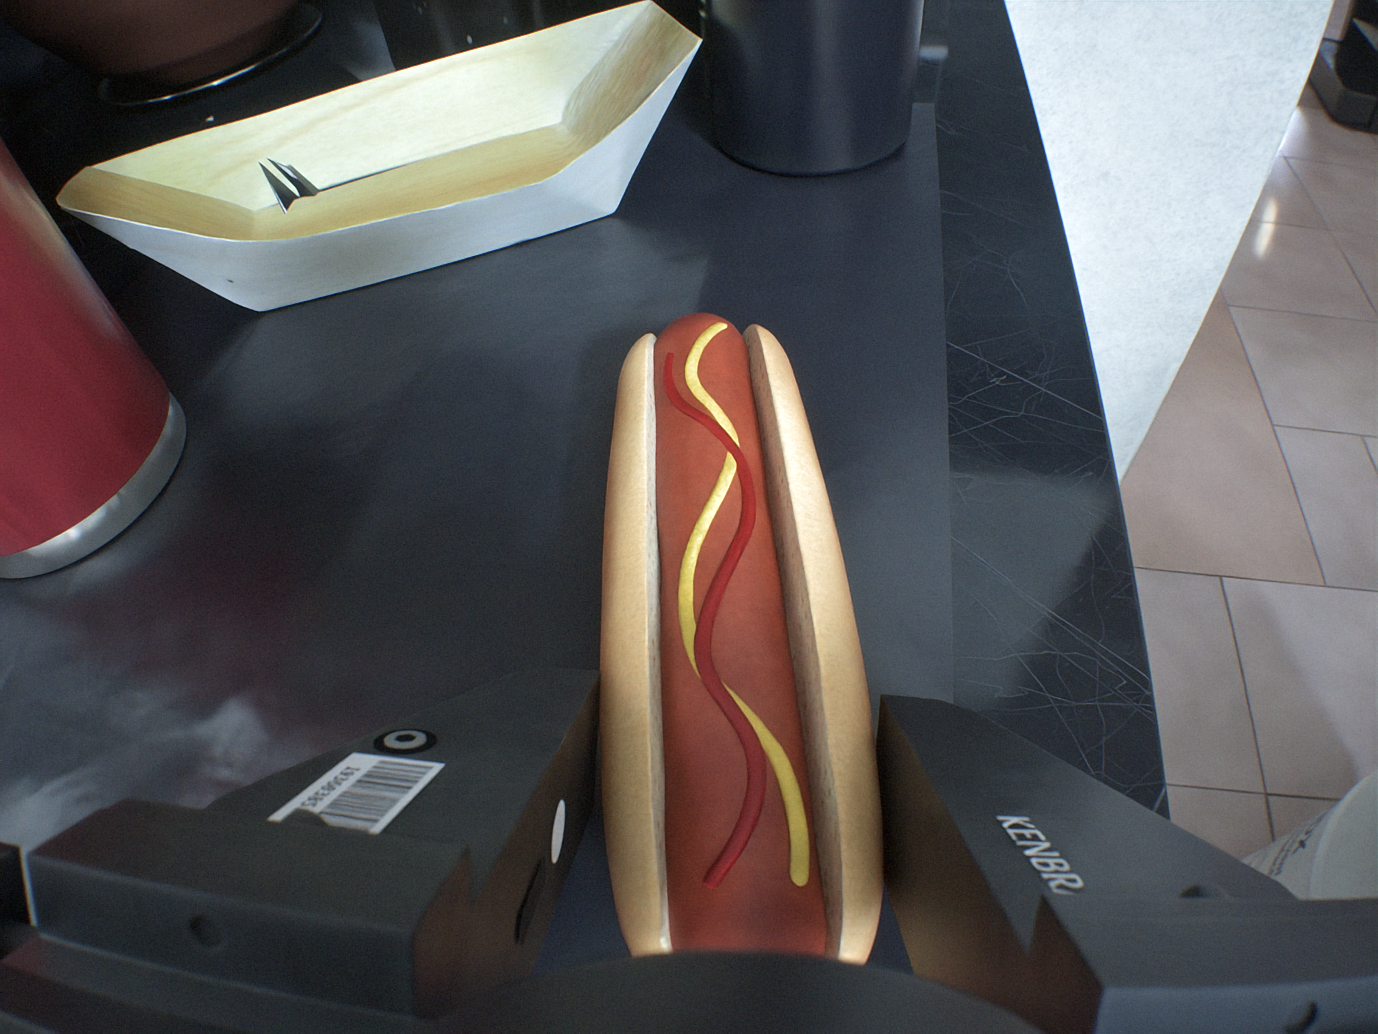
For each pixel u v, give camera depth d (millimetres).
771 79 254
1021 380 210
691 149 300
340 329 250
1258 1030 50
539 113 319
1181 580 1035
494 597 181
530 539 190
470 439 213
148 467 206
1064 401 204
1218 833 831
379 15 358
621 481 161
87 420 185
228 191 295
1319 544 1045
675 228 267
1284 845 684
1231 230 688
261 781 88
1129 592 167
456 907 64
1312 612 982
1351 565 1018
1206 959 54
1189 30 568
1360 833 543
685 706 128
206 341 254
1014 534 180
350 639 176
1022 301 230
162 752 163
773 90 257
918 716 125
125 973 55
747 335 194
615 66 294
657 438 172
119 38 346
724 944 105
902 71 258
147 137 376
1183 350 803
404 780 91
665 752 129
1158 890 75
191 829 64
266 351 247
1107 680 156
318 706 166
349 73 392
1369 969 50
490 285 255
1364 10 1773
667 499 157
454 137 315
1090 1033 52
